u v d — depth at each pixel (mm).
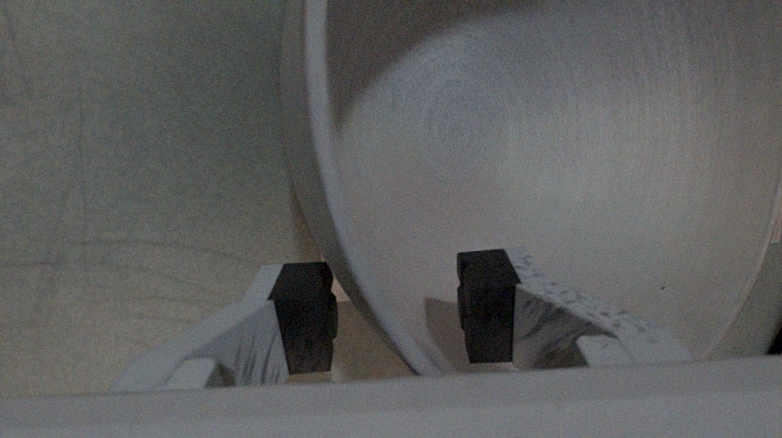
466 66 146
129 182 110
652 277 139
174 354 65
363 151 127
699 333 120
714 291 127
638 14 143
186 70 114
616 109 157
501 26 148
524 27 150
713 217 137
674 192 147
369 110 128
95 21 104
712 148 141
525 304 76
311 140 59
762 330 298
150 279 115
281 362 84
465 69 146
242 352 75
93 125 106
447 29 140
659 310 131
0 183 98
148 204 113
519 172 161
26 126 100
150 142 112
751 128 133
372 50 125
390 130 134
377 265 117
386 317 65
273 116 126
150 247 114
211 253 121
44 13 99
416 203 140
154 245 114
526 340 79
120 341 113
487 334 83
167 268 116
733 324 119
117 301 111
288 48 66
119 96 108
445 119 144
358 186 123
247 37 121
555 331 72
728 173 137
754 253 125
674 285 134
